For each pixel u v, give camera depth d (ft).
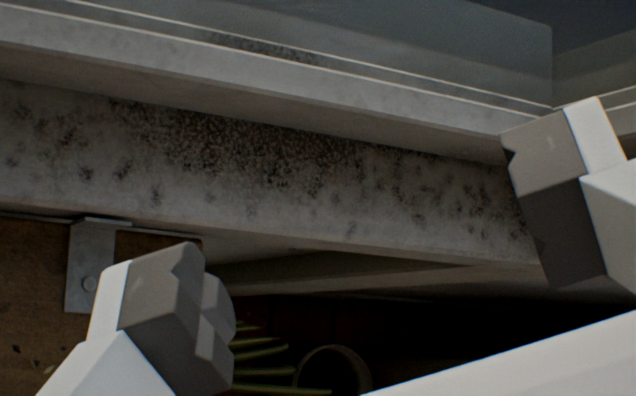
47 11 1.297
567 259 0.404
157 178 1.535
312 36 1.713
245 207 1.607
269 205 1.629
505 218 1.886
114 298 0.447
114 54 1.332
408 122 1.578
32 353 1.497
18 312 1.494
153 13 1.492
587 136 0.391
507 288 3.900
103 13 1.438
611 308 5.034
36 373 1.496
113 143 1.505
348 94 1.519
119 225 1.509
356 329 4.870
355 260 2.632
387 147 1.764
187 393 0.456
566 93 1.810
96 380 0.414
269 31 1.555
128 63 1.342
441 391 0.288
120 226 1.522
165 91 1.459
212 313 0.469
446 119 1.611
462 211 1.834
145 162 1.528
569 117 0.406
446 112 1.613
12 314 1.489
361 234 1.714
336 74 1.512
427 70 1.721
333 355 4.401
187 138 1.569
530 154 0.399
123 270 0.462
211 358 0.443
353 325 4.864
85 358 0.420
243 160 1.615
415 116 1.579
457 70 1.710
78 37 1.309
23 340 1.492
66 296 1.530
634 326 0.275
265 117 1.594
